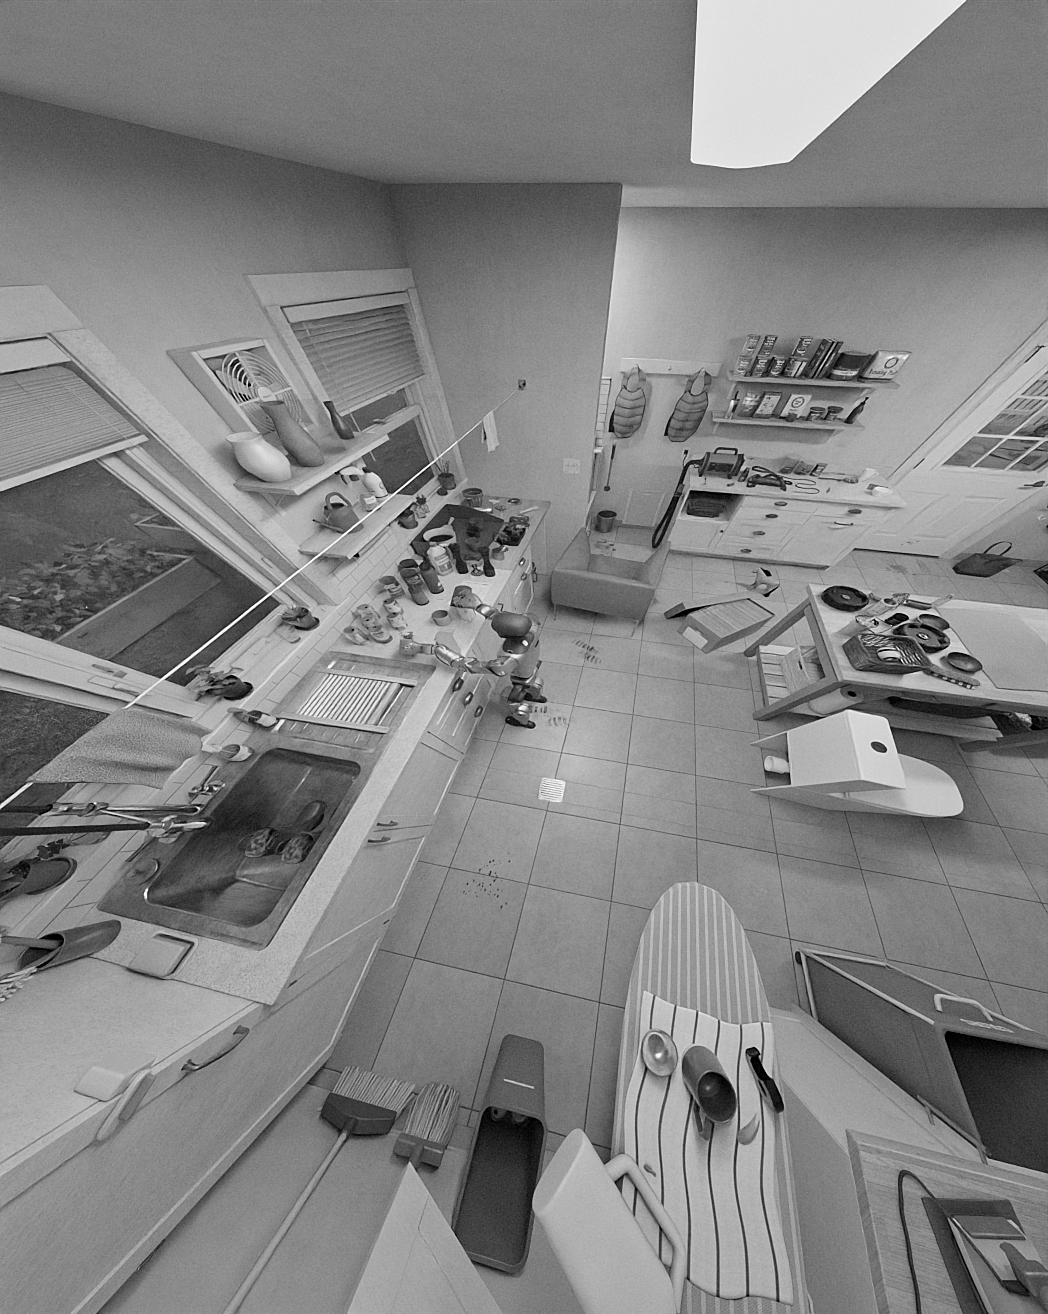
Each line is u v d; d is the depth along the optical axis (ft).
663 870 5.586
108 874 3.149
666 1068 2.446
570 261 4.659
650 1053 2.536
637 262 6.653
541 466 7.522
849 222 5.832
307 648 4.750
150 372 2.690
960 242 5.826
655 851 5.763
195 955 2.893
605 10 1.181
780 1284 1.985
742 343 7.467
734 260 6.425
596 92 1.783
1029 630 5.563
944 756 6.919
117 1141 1.901
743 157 1.810
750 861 5.683
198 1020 2.436
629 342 7.777
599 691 7.857
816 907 5.291
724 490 8.892
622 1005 4.578
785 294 6.706
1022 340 6.729
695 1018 2.673
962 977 4.792
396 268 4.714
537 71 1.586
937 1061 3.004
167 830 2.676
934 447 8.610
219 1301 2.375
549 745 6.983
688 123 2.182
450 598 5.902
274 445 3.493
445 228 4.579
